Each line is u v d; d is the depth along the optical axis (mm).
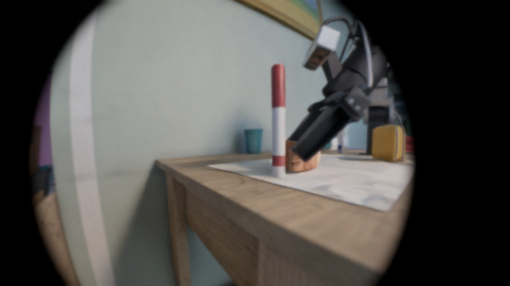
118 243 523
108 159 493
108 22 446
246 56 705
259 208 123
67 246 452
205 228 390
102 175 488
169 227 606
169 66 556
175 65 566
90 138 463
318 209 115
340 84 207
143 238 563
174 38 554
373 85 197
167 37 542
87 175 467
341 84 206
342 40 1122
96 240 489
